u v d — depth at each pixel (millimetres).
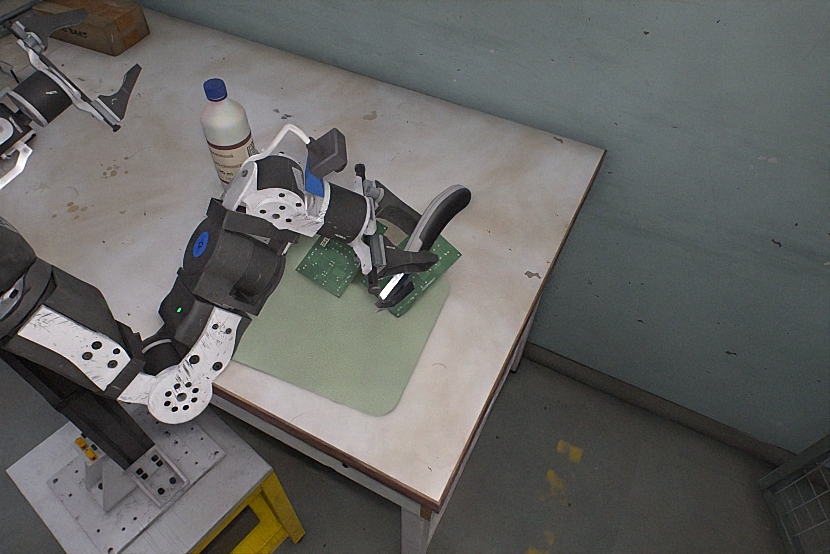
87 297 476
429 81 1168
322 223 562
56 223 951
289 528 1272
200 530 959
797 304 1131
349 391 759
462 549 1381
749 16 822
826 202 960
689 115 965
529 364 1705
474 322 835
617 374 1567
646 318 1359
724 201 1047
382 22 1120
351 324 827
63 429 1067
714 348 1324
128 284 872
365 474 724
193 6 1333
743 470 1511
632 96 988
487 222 963
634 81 968
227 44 1310
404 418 740
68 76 1222
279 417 739
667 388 1508
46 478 1010
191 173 1032
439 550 1379
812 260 1048
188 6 1340
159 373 527
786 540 1357
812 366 1225
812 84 845
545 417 1599
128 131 1106
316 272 858
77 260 901
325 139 528
